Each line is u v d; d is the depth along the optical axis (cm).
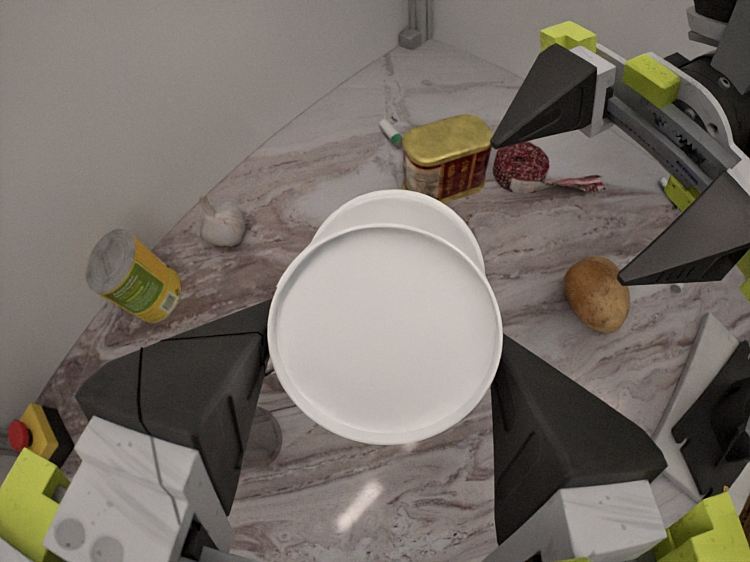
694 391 31.3
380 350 9.1
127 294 34.4
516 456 7.6
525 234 42.0
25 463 5.0
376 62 56.3
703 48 26.2
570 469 5.4
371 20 48.9
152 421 5.2
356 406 9.5
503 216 43.1
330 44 46.9
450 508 31.8
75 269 36.2
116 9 22.2
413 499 32.5
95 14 20.8
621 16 32.0
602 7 33.0
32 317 33.1
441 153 36.9
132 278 33.8
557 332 37.4
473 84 52.6
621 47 35.7
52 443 31.8
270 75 43.2
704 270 9.5
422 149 37.3
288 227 44.9
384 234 8.6
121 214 38.2
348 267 8.8
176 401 5.7
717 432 27.7
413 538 30.9
